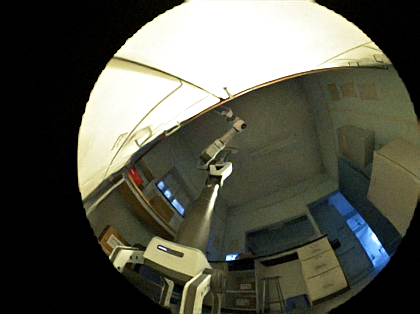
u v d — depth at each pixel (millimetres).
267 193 3465
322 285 615
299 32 116
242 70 266
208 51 123
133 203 834
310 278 777
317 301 462
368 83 697
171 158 2048
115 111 98
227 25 77
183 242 372
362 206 1427
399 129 514
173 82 162
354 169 1528
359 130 1167
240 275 1311
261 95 2449
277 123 2702
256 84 506
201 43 96
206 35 84
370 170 1231
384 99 581
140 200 766
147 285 411
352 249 1709
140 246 243
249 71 293
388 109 584
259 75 369
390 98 487
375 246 3799
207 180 949
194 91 265
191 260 262
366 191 1278
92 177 158
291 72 451
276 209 2812
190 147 2884
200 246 407
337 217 2870
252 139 2846
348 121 1441
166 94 188
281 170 3177
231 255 1888
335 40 132
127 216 783
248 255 1550
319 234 1703
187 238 397
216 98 479
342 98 1325
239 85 414
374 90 664
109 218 523
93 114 51
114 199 693
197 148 2902
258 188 3387
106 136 122
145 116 215
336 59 298
